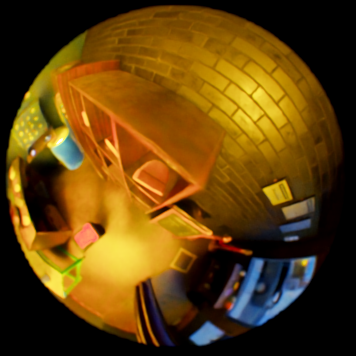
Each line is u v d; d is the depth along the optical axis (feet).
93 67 0.794
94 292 1.709
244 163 1.678
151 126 0.784
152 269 3.909
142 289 2.575
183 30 0.417
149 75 1.319
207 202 3.423
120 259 3.551
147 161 2.045
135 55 0.985
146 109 0.873
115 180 3.838
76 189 3.959
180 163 0.732
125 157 1.442
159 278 3.743
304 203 1.032
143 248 4.336
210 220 4.420
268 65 0.375
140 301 1.873
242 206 2.505
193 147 0.875
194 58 0.817
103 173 4.290
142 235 4.653
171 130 0.860
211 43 0.515
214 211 3.601
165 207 5.892
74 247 2.617
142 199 2.850
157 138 0.749
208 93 1.186
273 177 1.410
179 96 1.395
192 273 4.472
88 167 4.774
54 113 1.823
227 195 2.582
